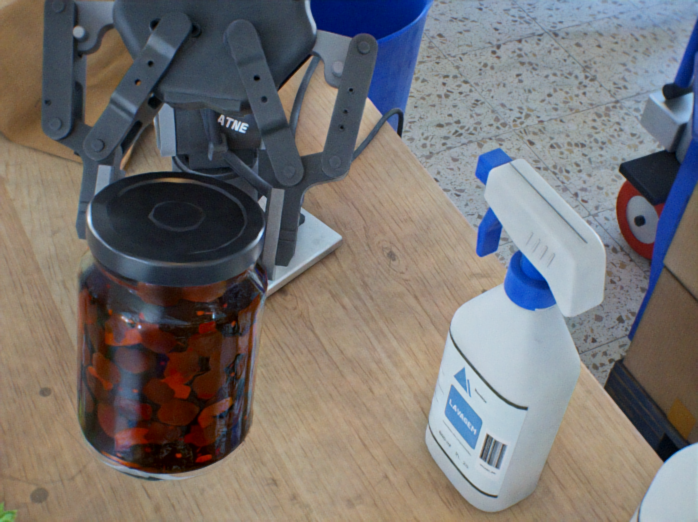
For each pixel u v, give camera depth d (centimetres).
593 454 74.1
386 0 190.3
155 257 37.8
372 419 74.7
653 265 193.5
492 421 63.7
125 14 43.1
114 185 41.4
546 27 272.4
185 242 39.0
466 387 64.7
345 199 90.0
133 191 41.4
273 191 43.1
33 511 67.7
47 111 42.9
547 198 56.5
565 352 61.0
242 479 70.5
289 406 74.9
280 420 74.0
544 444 66.1
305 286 82.8
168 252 38.1
